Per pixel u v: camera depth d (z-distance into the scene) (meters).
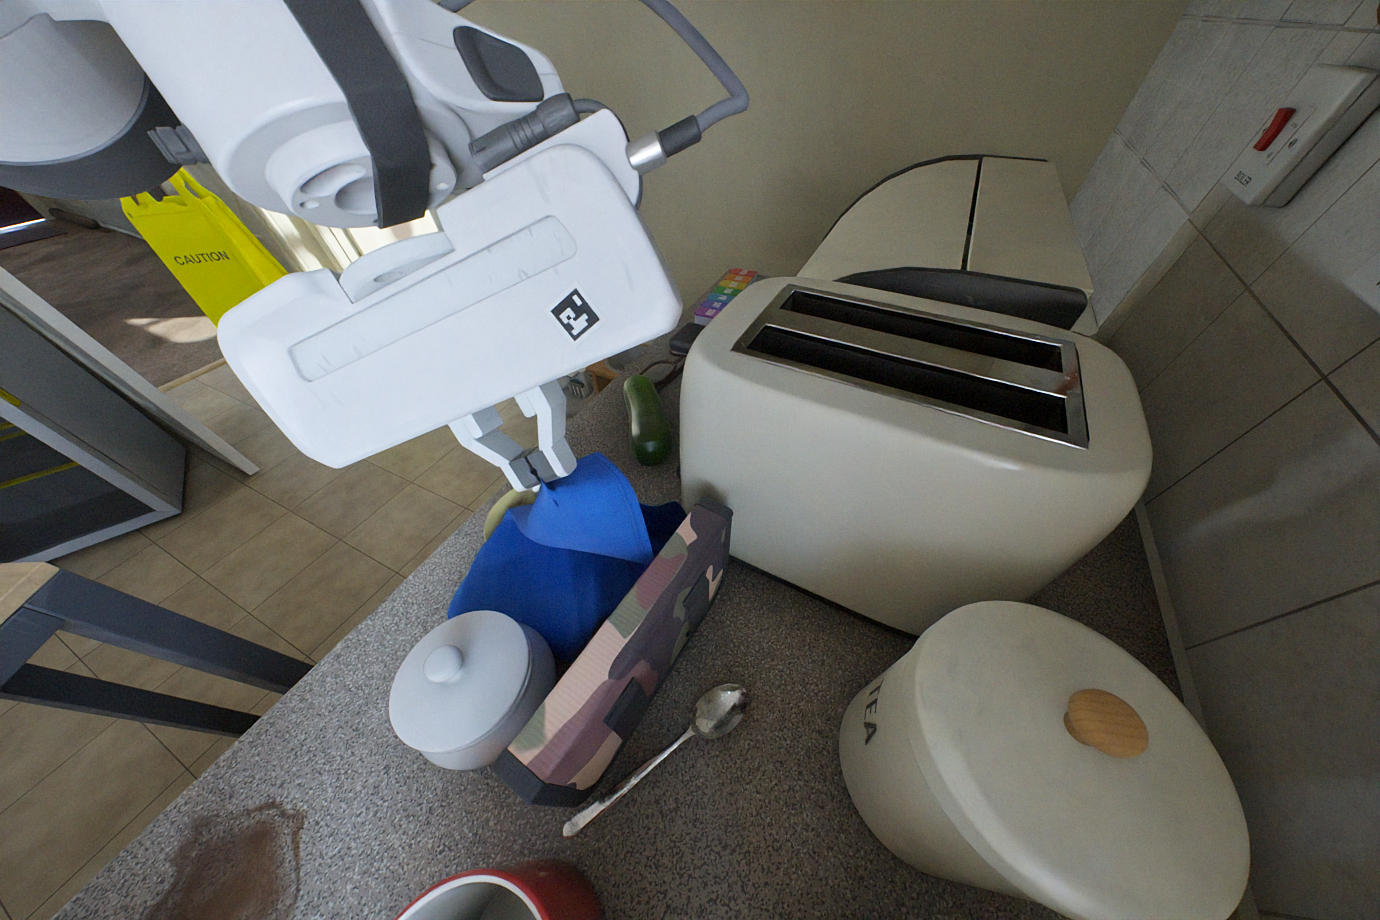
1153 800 0.137
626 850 0.238
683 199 1.303
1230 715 0.259
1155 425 0.414
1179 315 0.437
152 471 1.503
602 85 1.181
